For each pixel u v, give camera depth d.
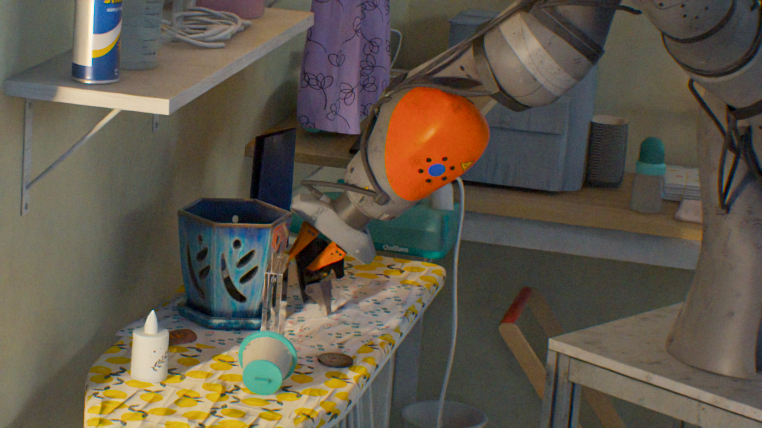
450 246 3.464
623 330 3.379
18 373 2.768
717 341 3.199
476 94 2.973
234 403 2.751
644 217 4.364
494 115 4.475
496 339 4.896
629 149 4.726
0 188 2.635
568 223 4.377
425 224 4.508
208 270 3.116
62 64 2.709
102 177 2.990
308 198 3.097
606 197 4.503
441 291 4.912
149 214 3.212
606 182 4.576
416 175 3.006
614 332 3.367
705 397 3.124
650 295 4.775
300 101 3.258
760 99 3.056
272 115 3.819
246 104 3.649
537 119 4.451
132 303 3.184
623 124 4.591
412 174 3.006
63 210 2.856
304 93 3.253
